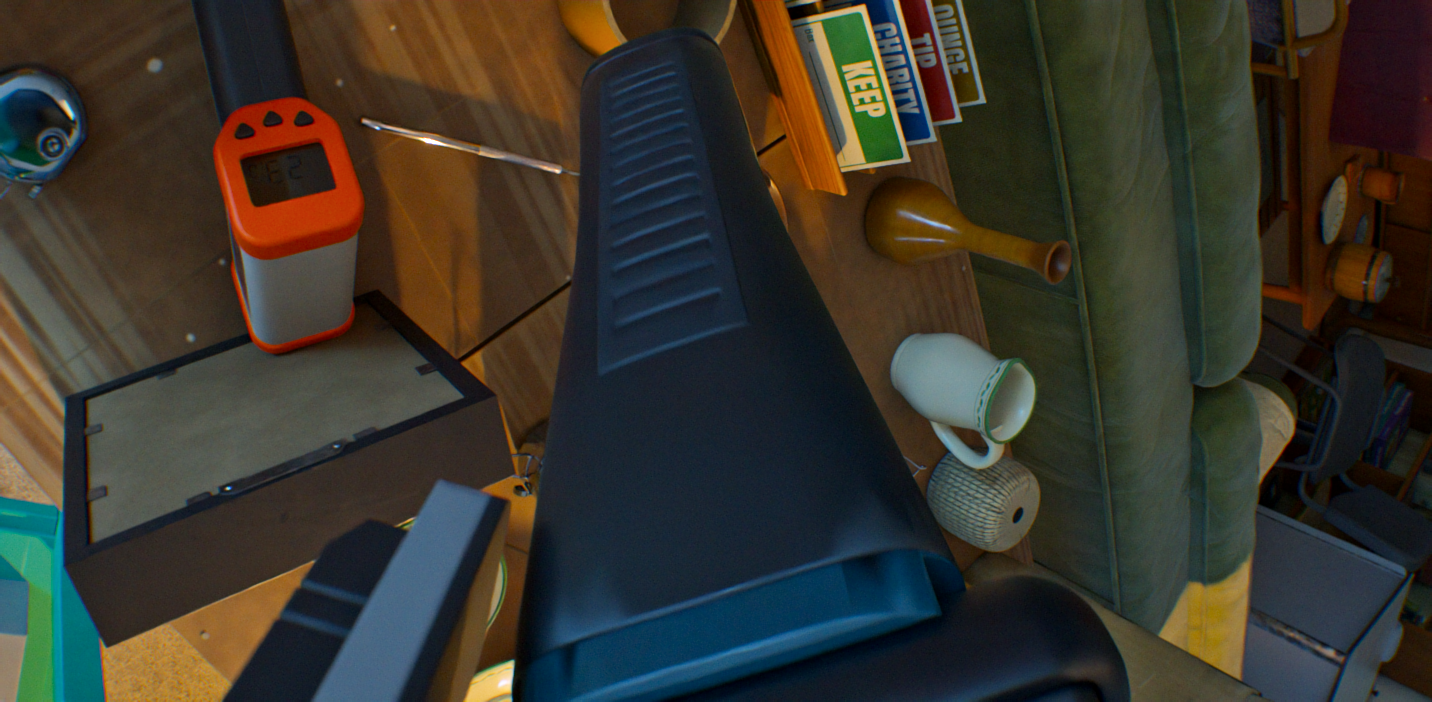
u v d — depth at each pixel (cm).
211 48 31.9
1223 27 65.6
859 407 8.4
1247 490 94.1
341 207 31.6
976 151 75.0
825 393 8.5
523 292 48.9
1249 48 68.4
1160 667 66.9
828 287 62.1
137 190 36.3
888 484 7.5
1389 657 188.2
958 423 63.9
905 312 67.4
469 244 46.3
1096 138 67.1
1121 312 76.2
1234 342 82.1
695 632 6.7
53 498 37.0
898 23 51.7
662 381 9.1
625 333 9.9
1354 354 236.4
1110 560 93.1
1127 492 87.9
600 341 10.0
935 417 65.0
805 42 52.0
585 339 10.3
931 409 64.6
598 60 18.4
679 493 7.9
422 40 42.1
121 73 34.7
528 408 50.9
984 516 69.8
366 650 6.0
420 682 5.9
